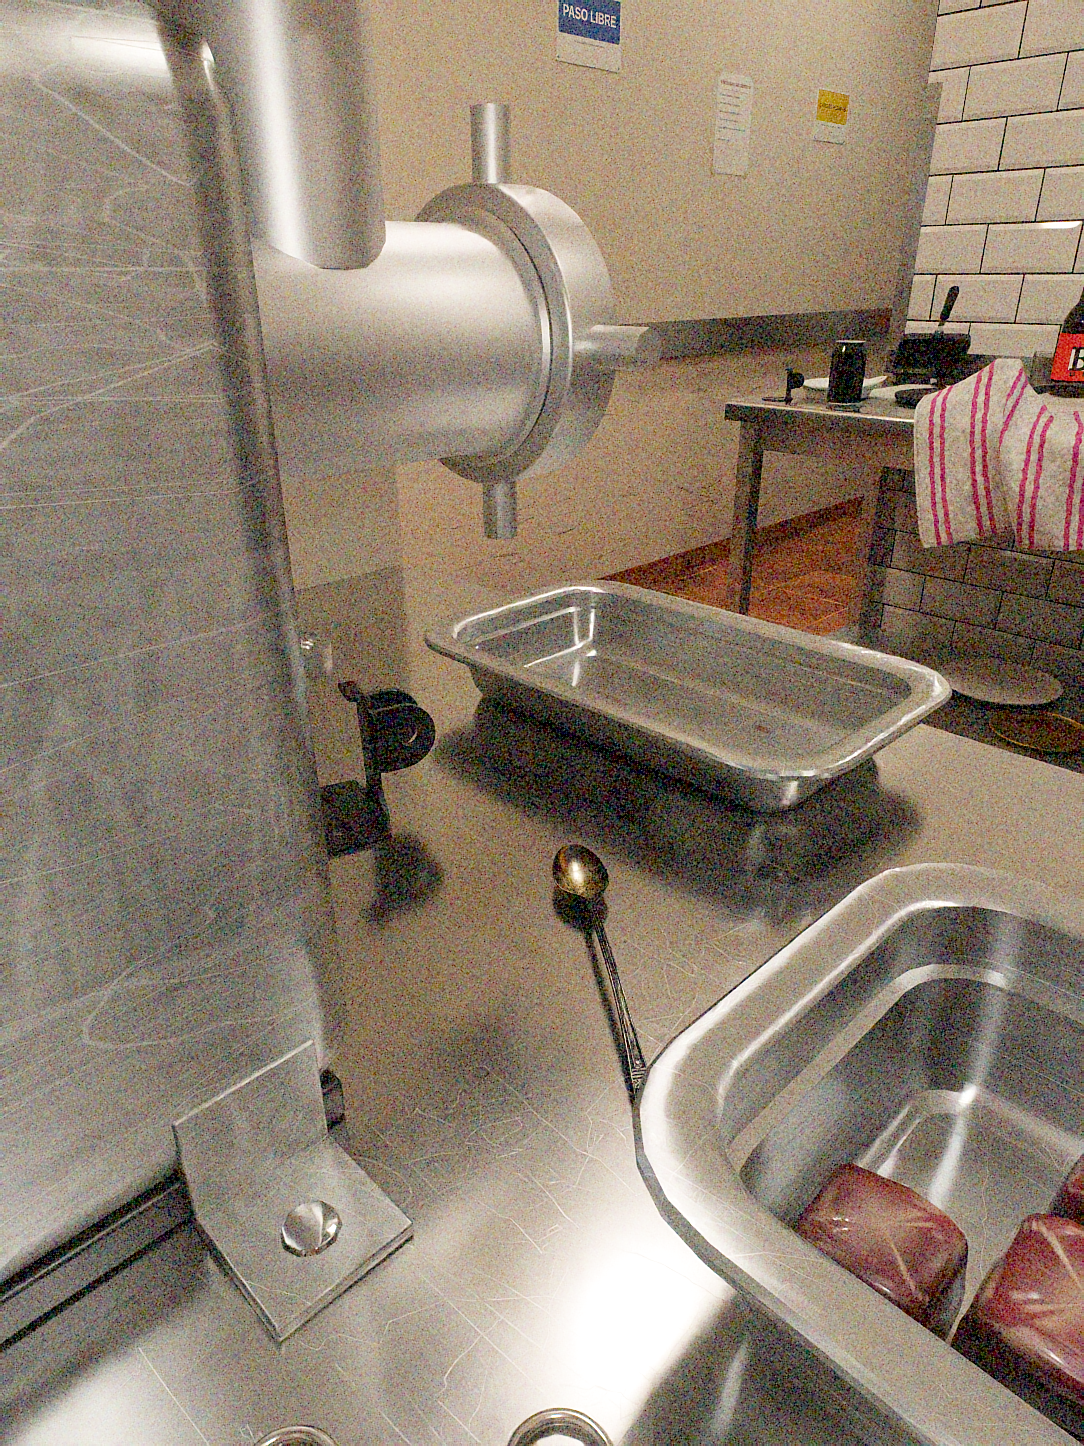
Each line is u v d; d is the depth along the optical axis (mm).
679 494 3767
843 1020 249
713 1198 180
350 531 789
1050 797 444
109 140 155
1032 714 2070
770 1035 221
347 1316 225
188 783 202
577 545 3437
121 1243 235
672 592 3671
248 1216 244
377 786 424
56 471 165
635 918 363
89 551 173
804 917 363
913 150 4181
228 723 205
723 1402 208
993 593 2400
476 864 397
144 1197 239
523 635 583
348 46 257
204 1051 228
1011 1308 172
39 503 165
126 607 181
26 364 157
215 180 171
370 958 343
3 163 146
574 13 2721
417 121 2486
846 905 262
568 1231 245
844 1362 154
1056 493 1560
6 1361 217
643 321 3317
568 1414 203
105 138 155
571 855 392
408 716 414
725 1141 214
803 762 392
